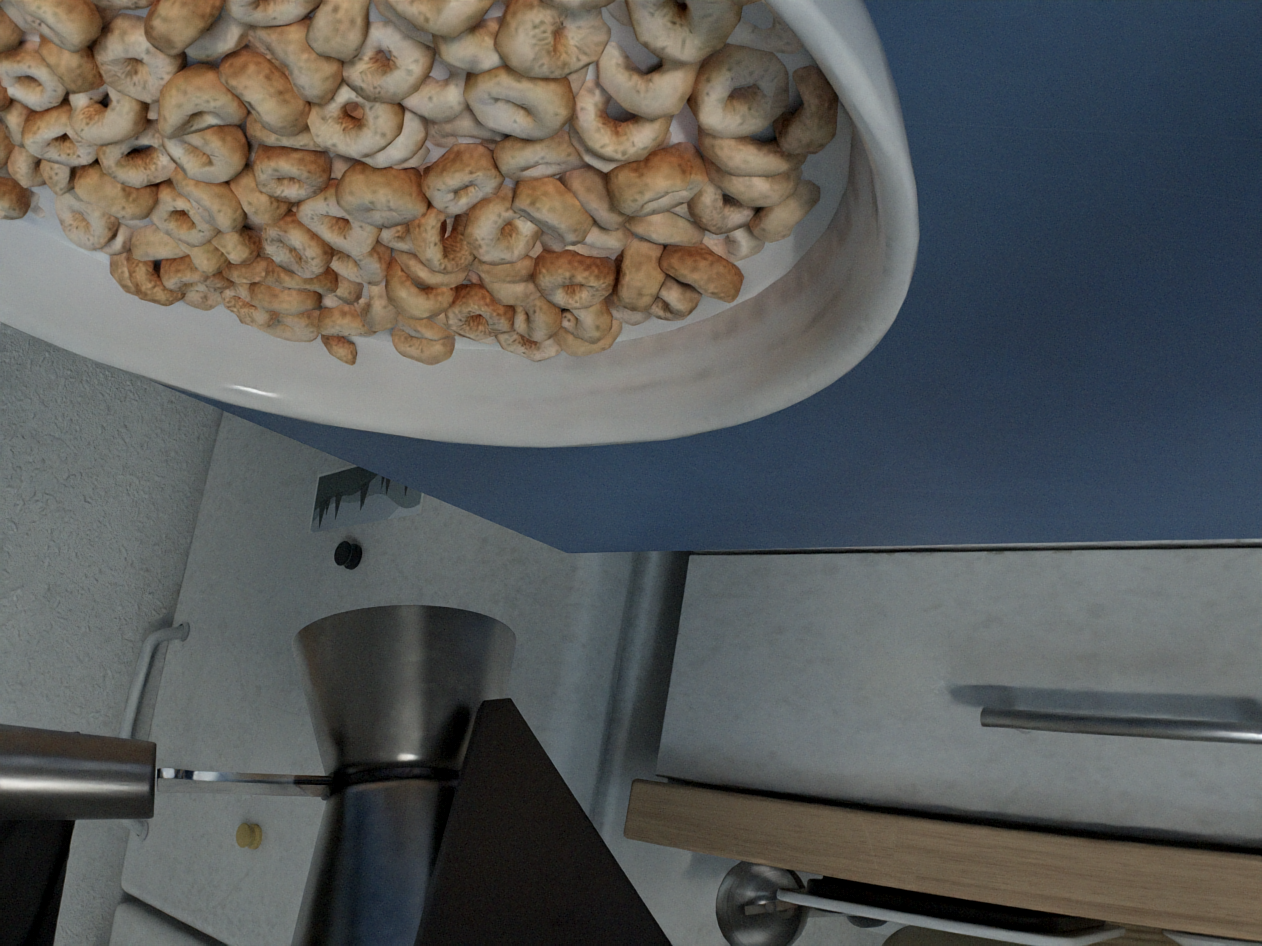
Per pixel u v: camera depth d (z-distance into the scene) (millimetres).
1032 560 542
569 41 111
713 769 645
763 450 370
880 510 411
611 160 126
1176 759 465
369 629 122
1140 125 163
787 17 81
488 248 152
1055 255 211
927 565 584
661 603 759
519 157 132
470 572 779
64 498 1012
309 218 156
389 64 119
